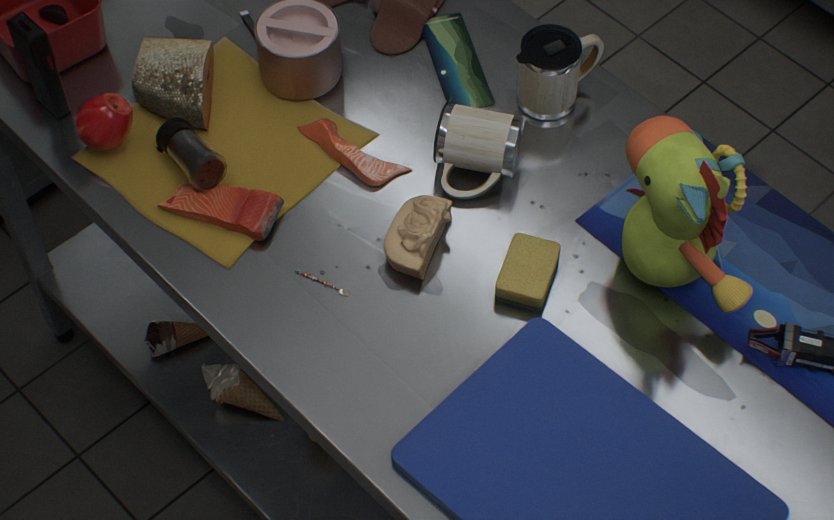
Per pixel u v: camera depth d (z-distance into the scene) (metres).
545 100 2.007
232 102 2.067
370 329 1.845
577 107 2.058
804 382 1.793
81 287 2.666
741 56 3.323
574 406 1.761
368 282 1.887
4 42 2.025
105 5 2.182
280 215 1.949
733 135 3.187
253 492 2.424
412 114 2.053
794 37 3.357
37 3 2.182
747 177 1.981
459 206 1.957
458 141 1.931
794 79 3.281
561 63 1.968
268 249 1.918
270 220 1.920
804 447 1.743
